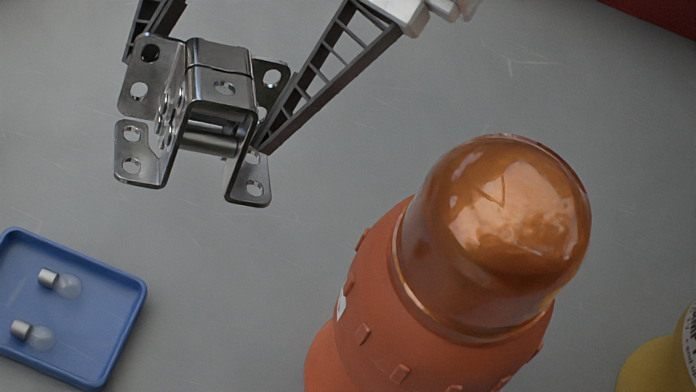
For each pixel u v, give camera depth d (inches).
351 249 29.56
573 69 33.52
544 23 34.16
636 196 31.79
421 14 17.54
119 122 18.77
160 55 18.34
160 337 27.60
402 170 30.94
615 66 33.84
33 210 28.61
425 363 22.21
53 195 28.90
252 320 28.20
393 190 30.60
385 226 23.03
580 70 33.55
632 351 29.51
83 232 28.56
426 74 32.57
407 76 32.43
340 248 29.52
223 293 28.41
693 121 33.35
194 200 29.48
